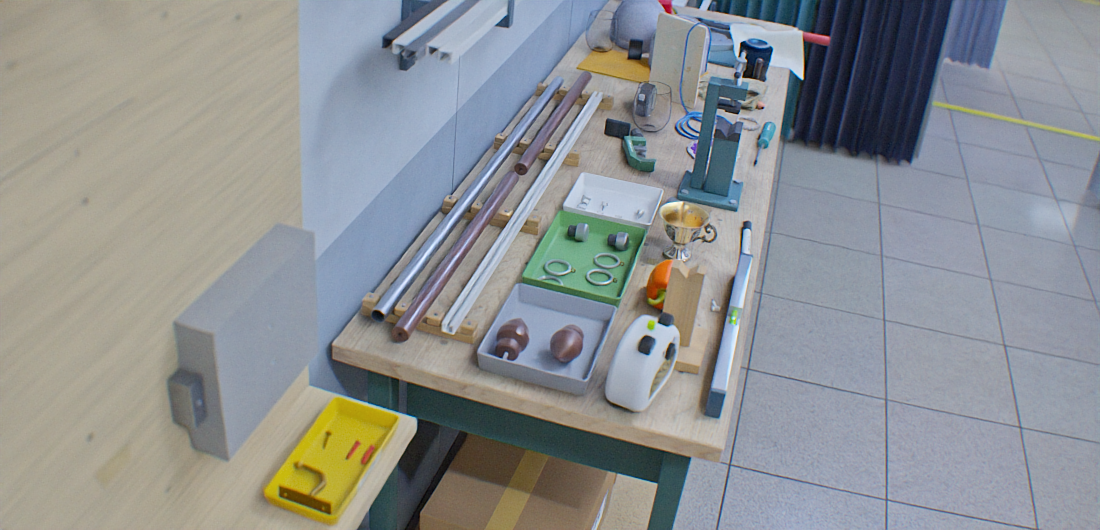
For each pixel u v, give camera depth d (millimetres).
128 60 806
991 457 2534
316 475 1163
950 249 3593
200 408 982
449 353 1451
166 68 864
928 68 4044
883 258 3505
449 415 1549
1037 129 4778
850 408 2724
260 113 1053
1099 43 6376
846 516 2331
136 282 881
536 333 1506
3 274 699
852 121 4260
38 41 691
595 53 2638
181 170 922
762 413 2692
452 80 1814
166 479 993
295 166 1162
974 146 4507
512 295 1548
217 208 1003
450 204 1808
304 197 1306
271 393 1100
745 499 2382
